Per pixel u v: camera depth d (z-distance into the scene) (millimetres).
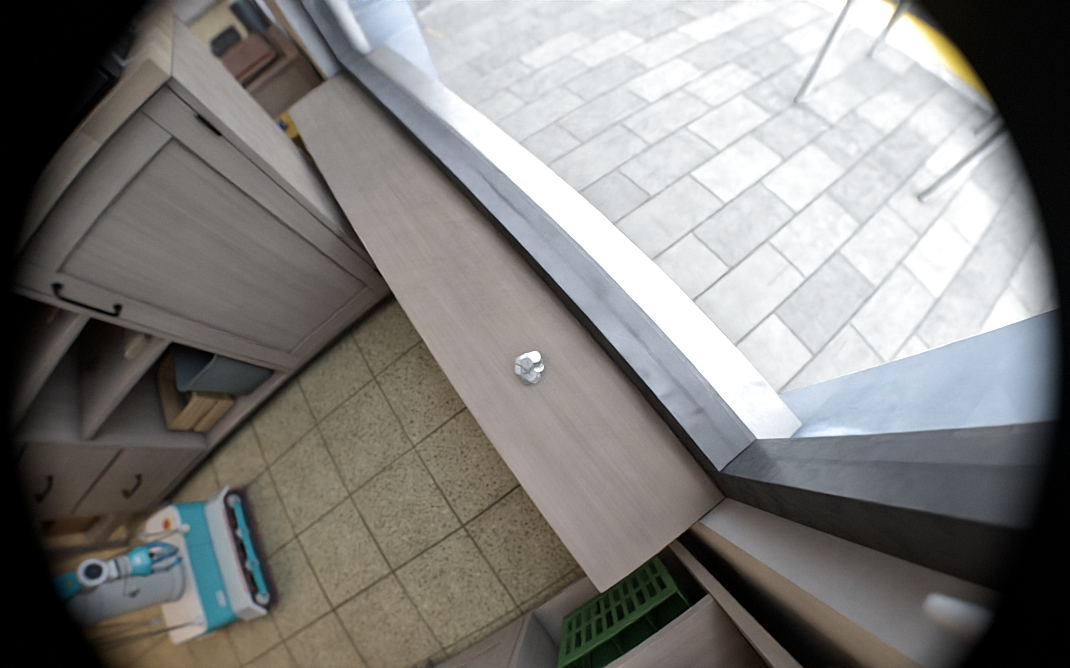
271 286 786
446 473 1006
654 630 652
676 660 375
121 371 676
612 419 539
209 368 855
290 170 681
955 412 228
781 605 327
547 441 547
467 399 585
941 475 142
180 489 1157
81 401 690
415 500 999
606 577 479
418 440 1046
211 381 901
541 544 914
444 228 687
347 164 803
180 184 472
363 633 912
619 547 488
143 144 381
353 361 1157
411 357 1123
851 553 211
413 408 1076
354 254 884
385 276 681
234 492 1063
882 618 148
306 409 1141
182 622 764
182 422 958
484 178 611
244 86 1105
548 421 555
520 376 579
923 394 289
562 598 780
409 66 491
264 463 1116
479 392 585
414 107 667
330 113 892
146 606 684
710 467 462
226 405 1063
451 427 1040
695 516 481
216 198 537
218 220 571
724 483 448
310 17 749
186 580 798
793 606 279
